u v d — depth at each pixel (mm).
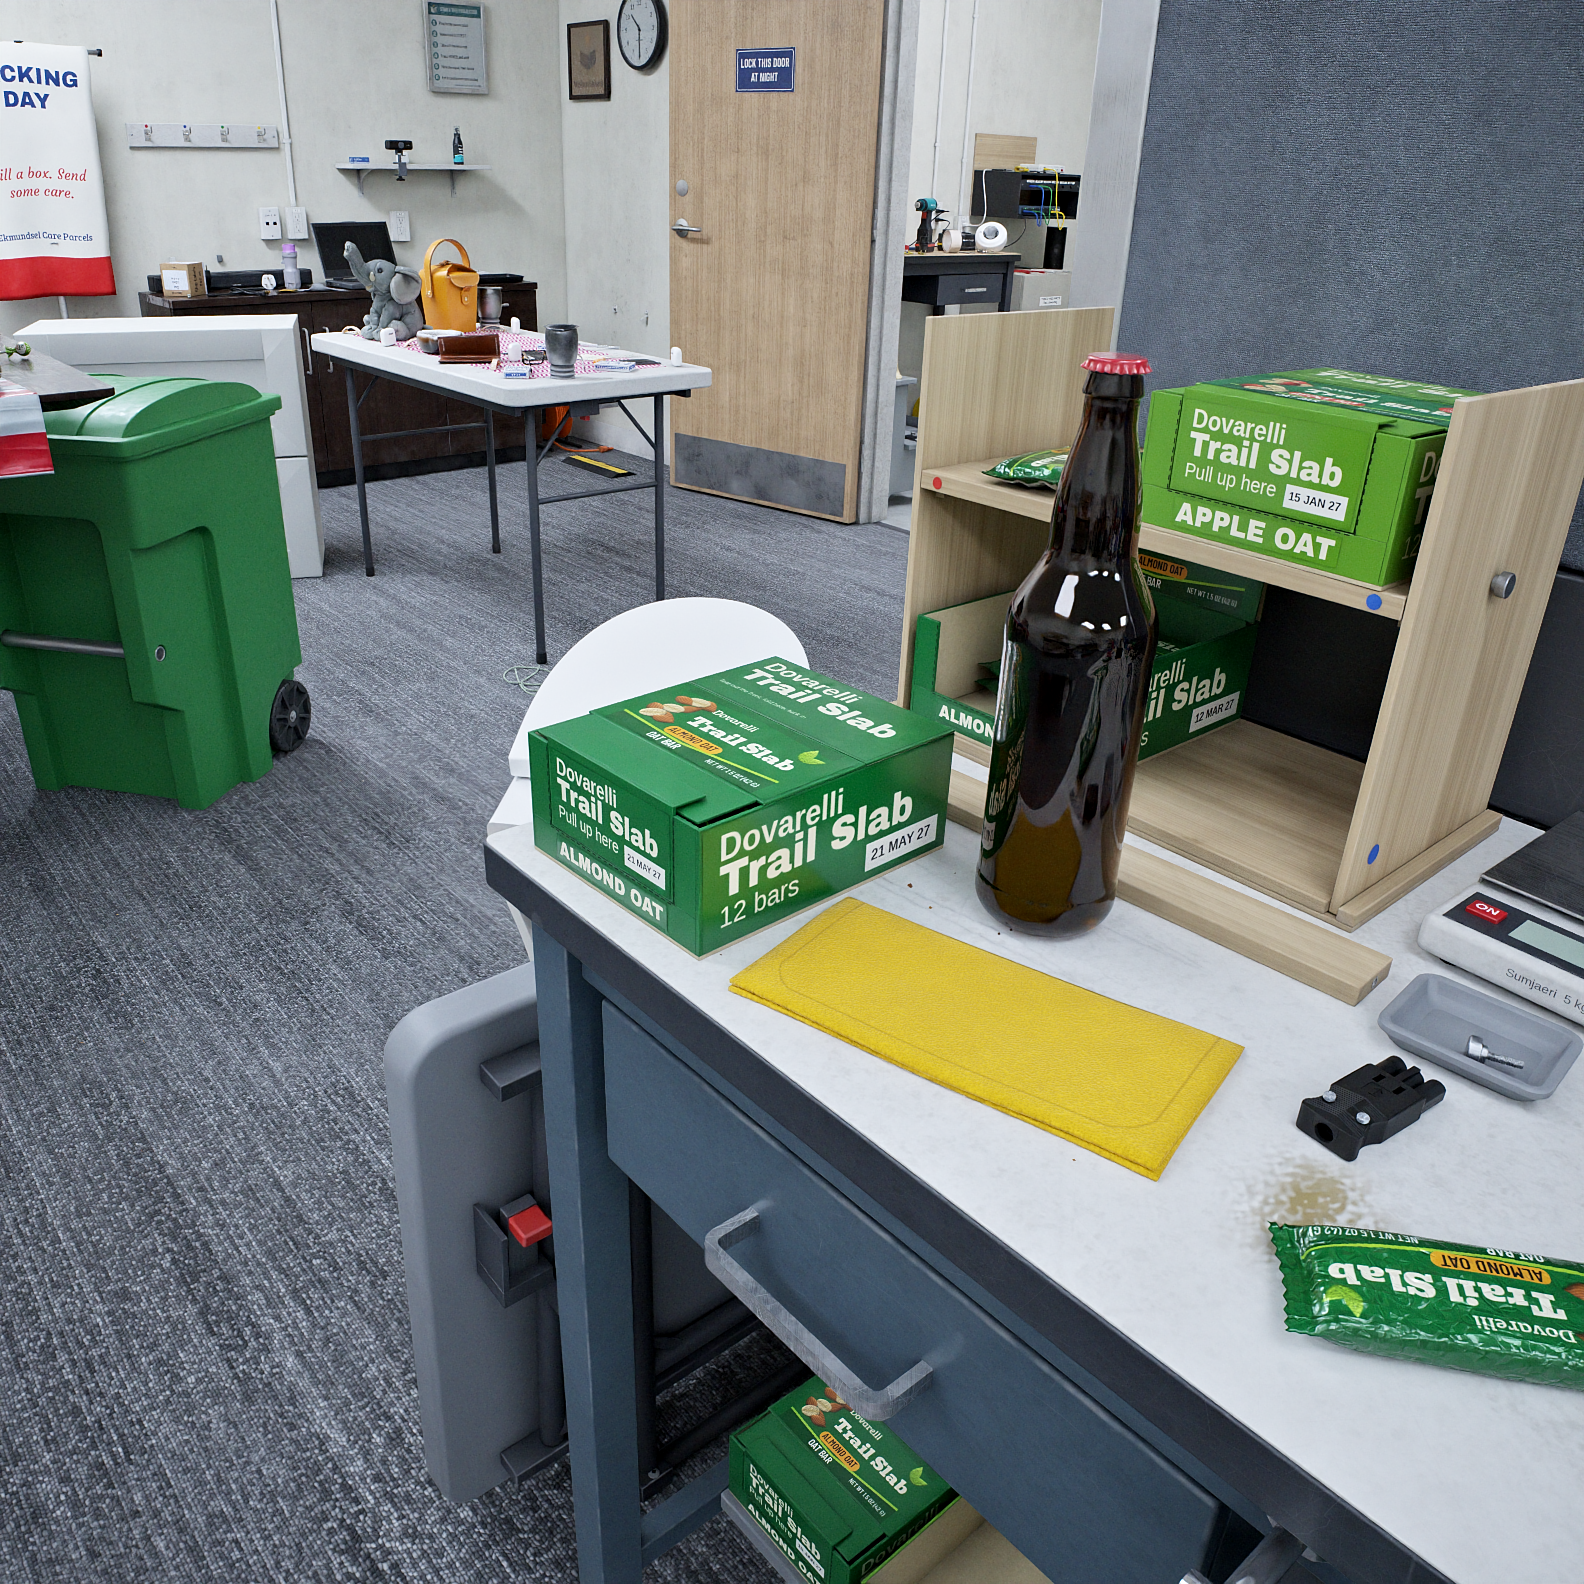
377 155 5122
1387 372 809
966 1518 1039
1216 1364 432
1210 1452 425
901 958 644
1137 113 888
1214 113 848
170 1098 1809
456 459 5444
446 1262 1057
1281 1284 464
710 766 672
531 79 5417
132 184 4591
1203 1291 461
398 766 2814
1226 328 886
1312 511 642
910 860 740
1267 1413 414
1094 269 950
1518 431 622
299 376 3832
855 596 4009
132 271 4698
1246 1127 542
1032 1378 537
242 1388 1384
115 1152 1706
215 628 2569
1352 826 671
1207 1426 423
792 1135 632
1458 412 575
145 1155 1703
